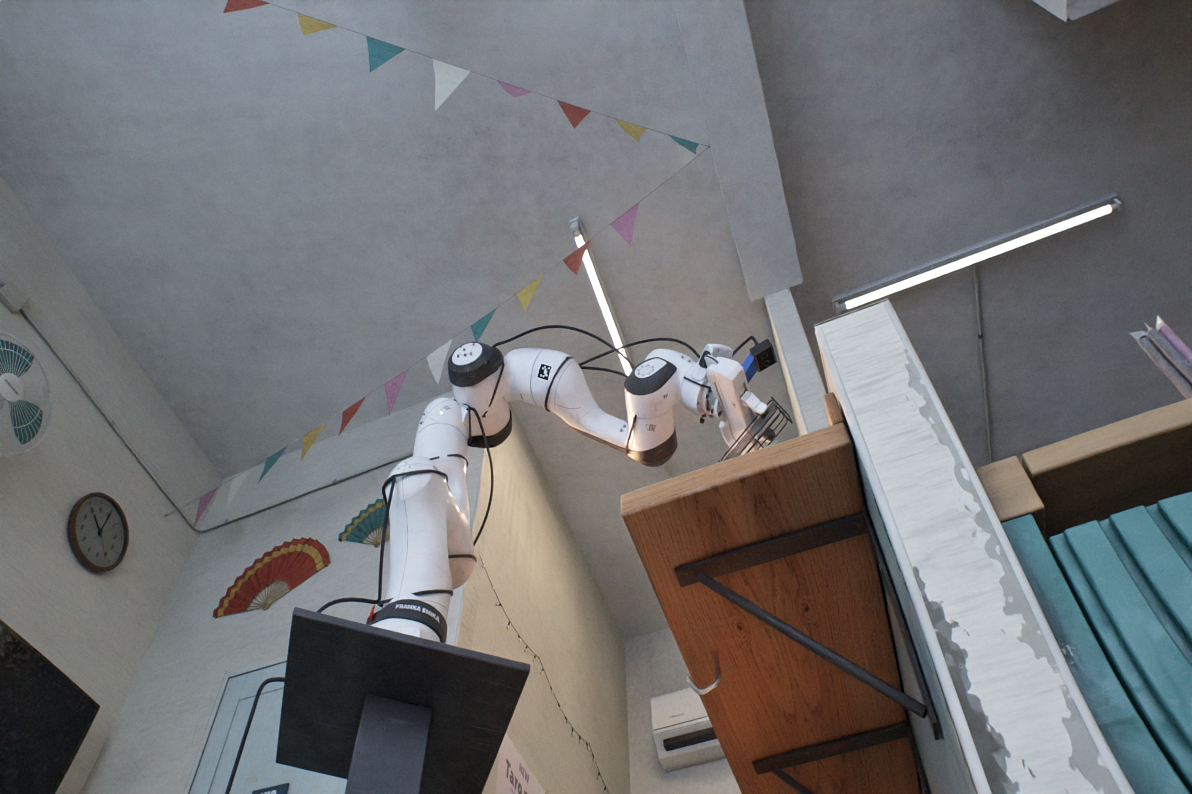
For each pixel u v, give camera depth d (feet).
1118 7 9.159
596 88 9.706
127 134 9.996
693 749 12.779
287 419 12.438
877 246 10.834
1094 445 2.638
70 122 9.903
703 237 10.761
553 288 11.182
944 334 11.582
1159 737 2.003
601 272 11.045
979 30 9.319
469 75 9.629
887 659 3.698
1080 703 1.983
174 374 11.986
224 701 9.321
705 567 3.344
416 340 11.653
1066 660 2.202
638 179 10.322
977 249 10.741
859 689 3.820
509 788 8.814
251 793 8.185
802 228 10.692
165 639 10.650
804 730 4.000
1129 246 10.805
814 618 3.543
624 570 14.255
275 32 9.357
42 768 8.570
